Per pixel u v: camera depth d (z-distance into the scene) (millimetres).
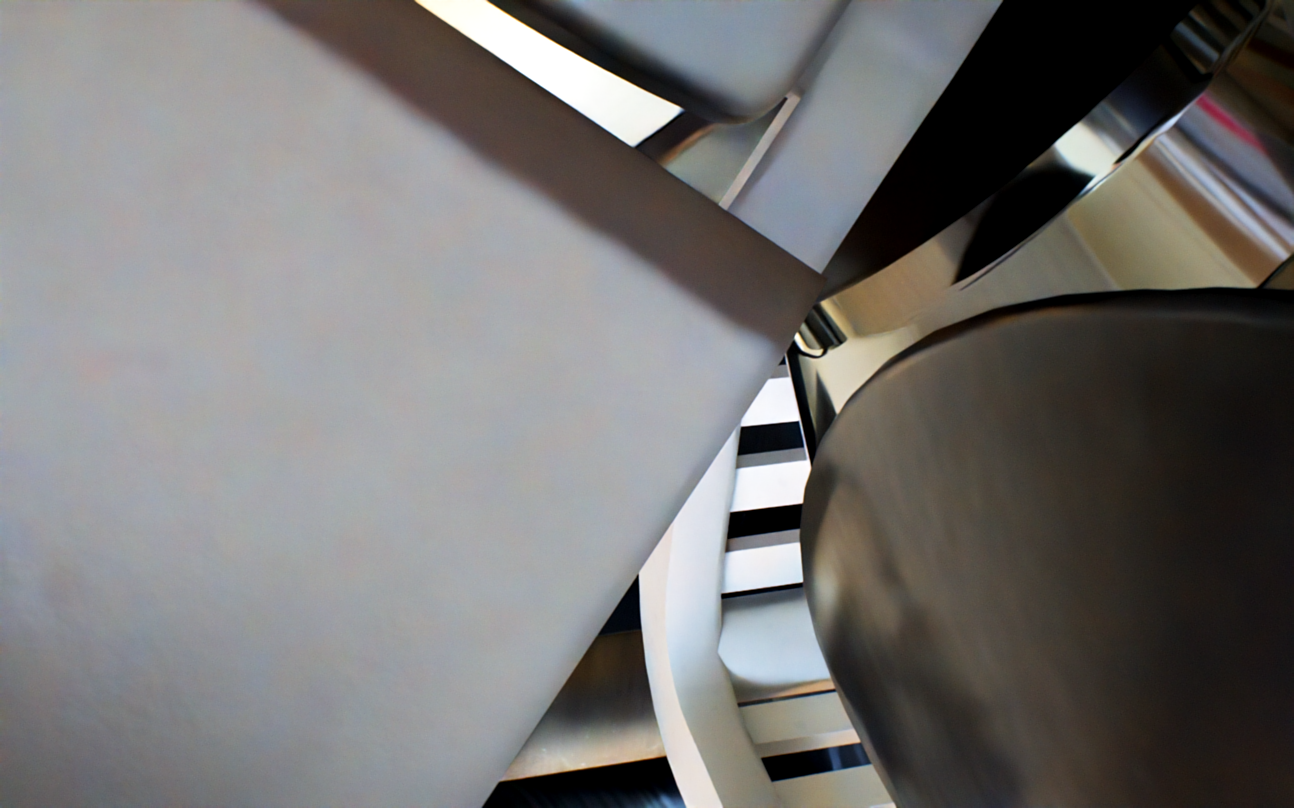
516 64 266
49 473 75
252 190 75
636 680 585
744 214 85
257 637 75
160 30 75
